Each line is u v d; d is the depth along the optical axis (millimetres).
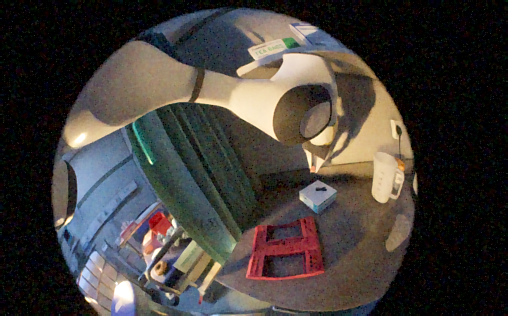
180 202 382
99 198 991
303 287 162
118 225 1274
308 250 223
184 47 201
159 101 83
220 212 411
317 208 301
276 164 494
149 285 1110
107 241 988
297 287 170
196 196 336
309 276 177
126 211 1461
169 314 322
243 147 521
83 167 630
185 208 390
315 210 317
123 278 596
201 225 412
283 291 179
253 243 322
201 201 342
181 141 298
